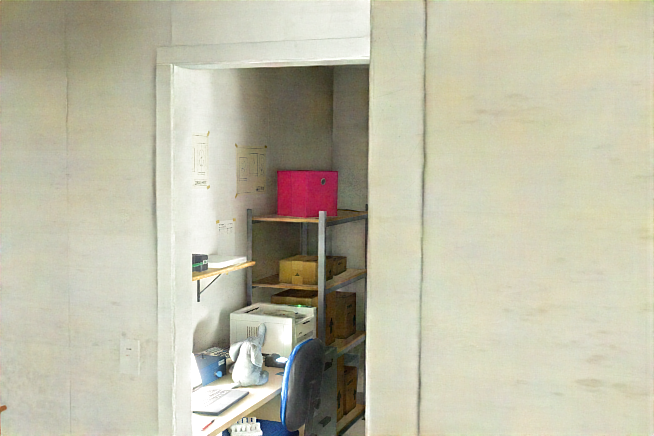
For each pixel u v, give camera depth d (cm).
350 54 234.1
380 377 89.1
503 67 83.9
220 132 457.8
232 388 376.2
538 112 82.9
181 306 264.1
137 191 263.2
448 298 87.4
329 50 236.2
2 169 281.5
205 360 394.2
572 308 83.0
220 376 389.3
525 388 85.1
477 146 85.3
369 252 89.7
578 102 81.5
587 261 82.2
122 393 270.1
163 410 263.4
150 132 260.2
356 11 234.1
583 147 81.6
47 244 276.8
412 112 86.0
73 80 269.1
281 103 536.2
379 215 88.0
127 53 261.3
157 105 257.1
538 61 82.6
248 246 492.8
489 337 86.1
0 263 284.3
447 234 87.0
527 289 84.4
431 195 87.3
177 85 257.4
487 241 85.5
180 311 263.6
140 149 261.9
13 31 276.2
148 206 262.1
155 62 258.0
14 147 279.1
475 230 85.9
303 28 240.0
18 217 280.4
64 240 274.3
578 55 81.3
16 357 284.5
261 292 516.3
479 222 85.7
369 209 89.4
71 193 272.2
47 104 273.3
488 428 86.7
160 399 263.5
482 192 85.4
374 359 89.2
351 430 545.0
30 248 279.4
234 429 392.3
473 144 85.4
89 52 266.2
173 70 255.5
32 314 280.9
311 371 382.8
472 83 85.0
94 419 274.6
